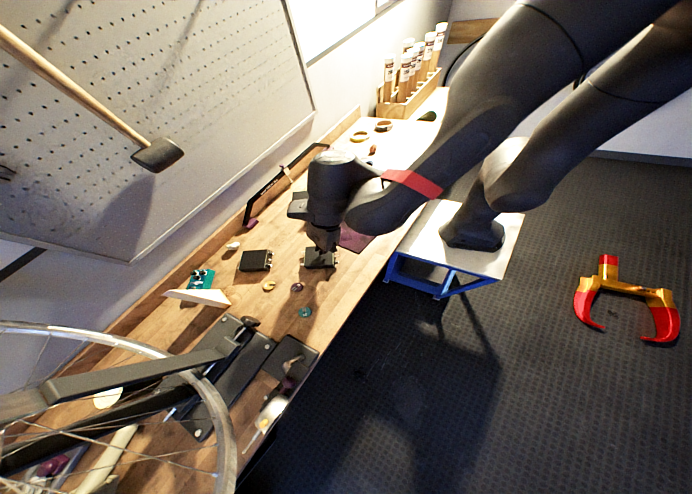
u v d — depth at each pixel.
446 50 1.499
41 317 0.482
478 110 0.194
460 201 1.731
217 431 0.362
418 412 1.087
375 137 0.974
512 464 0.938
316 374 1.260
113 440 0.474
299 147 0.871
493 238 0.652
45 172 0.372
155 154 0.438
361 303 1.436
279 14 0.541
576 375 1.054
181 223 0.615
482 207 0.544
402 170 0.262
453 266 0.697
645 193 1.485
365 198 0.302
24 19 0.290
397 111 1.130
